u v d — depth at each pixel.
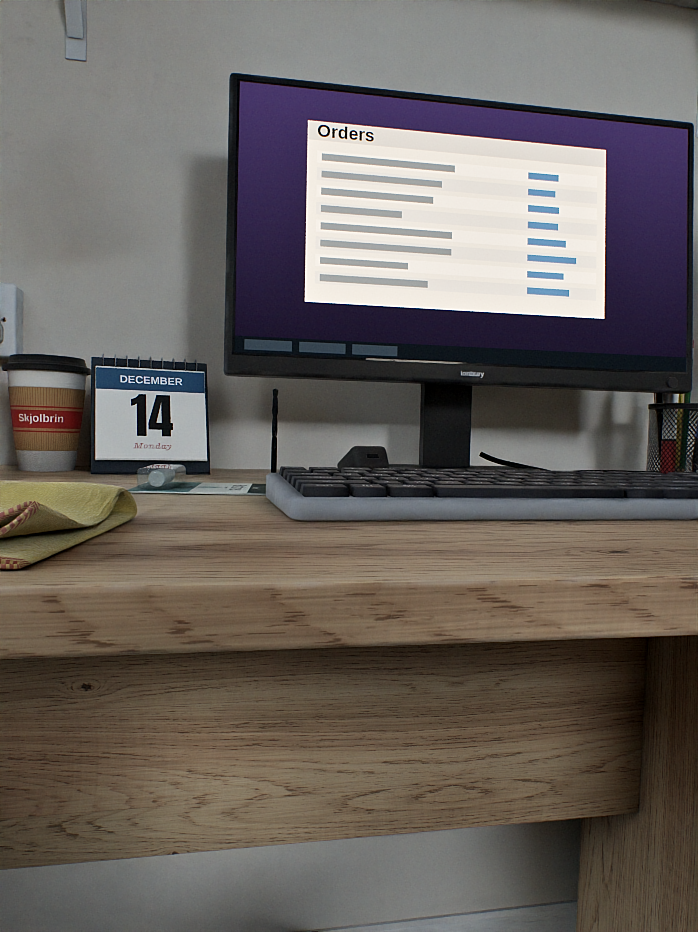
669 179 0.810
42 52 0.835
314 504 0.404
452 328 0.764
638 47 0.985
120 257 0.864
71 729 0.716
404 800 0.792
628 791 0.848
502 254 0.775
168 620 0.238
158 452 0.750
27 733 0.708
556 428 0.991
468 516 0.426
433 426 0.851
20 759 0.708
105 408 0.740
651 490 0.468
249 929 0.942
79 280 0.856
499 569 0.279
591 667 0.829
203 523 0.386
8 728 0.704
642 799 0.847
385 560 0.291
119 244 0.863
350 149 0.749
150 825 0.737
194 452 0.764
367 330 0.748
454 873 0.996
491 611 0.261
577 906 0.988
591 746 0.835
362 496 0.422
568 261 0.788
